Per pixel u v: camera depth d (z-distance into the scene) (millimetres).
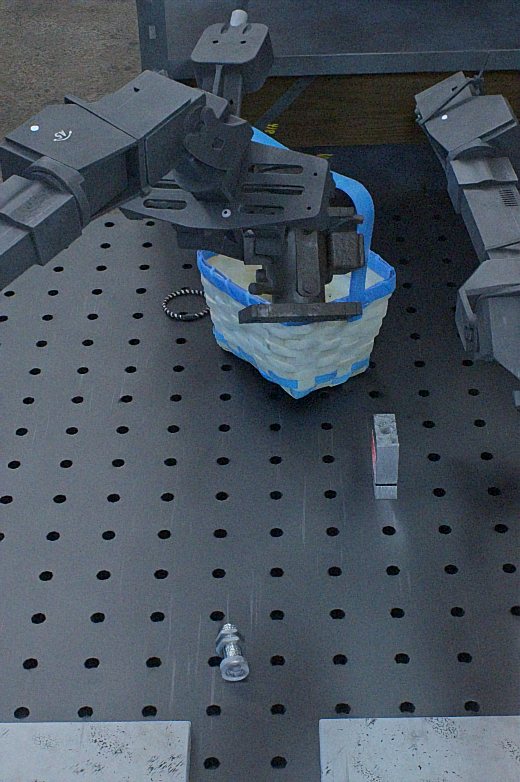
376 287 1309
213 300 1382
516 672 1076
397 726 1019
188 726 1025
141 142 765
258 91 2311
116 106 785
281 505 1242
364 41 1805
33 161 753
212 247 970
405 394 1370
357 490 1256
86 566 1186
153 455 1304
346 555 1188
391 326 1467
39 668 1094
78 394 1386
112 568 1183
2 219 728
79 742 1016
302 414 1349
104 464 1296
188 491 1261
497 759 992
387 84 2304
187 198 910
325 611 1135
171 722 1029
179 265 1579
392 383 1385
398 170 2263
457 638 1106
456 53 1774
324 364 1333
